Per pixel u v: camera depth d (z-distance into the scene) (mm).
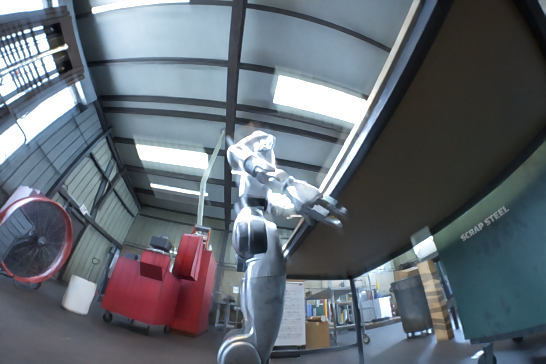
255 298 349
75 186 3713
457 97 272
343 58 3538
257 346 283
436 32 172
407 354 956
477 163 409
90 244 4426
